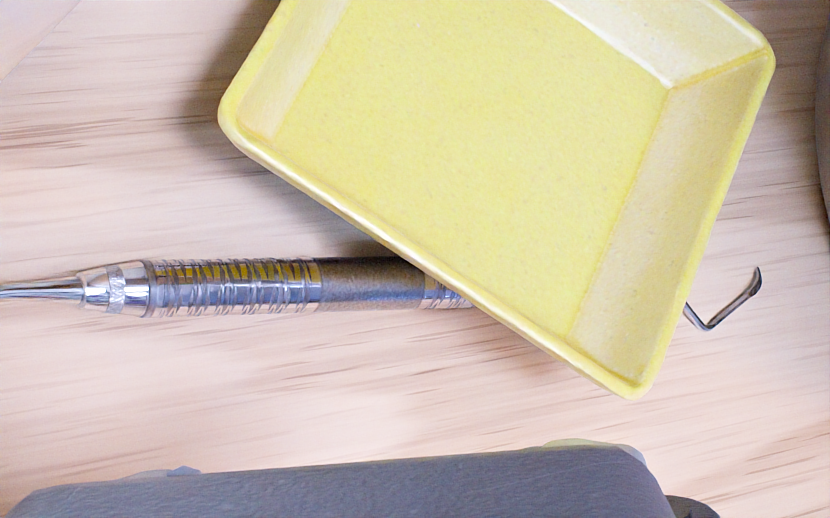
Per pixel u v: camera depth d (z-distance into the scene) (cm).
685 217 31.4
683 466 33.3
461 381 31.3
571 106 32.5
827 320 35.8
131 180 29.1
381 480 8.2
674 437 33.3
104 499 8.2
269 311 29.2
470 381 31.4
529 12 32.8
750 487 34.0
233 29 30.6
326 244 30.6
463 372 31.4
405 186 30.2
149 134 29.4
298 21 28.9
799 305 35.5
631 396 29.1
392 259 30.3
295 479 8.3
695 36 33.3
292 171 27.4
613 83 33.2
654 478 8.4
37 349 27.7
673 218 31.5
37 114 28.5
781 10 36.9
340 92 30.2
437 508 7.8
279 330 29.8
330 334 30.3
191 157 29.7
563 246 31.3
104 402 28.1
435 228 30.2
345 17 30.8
